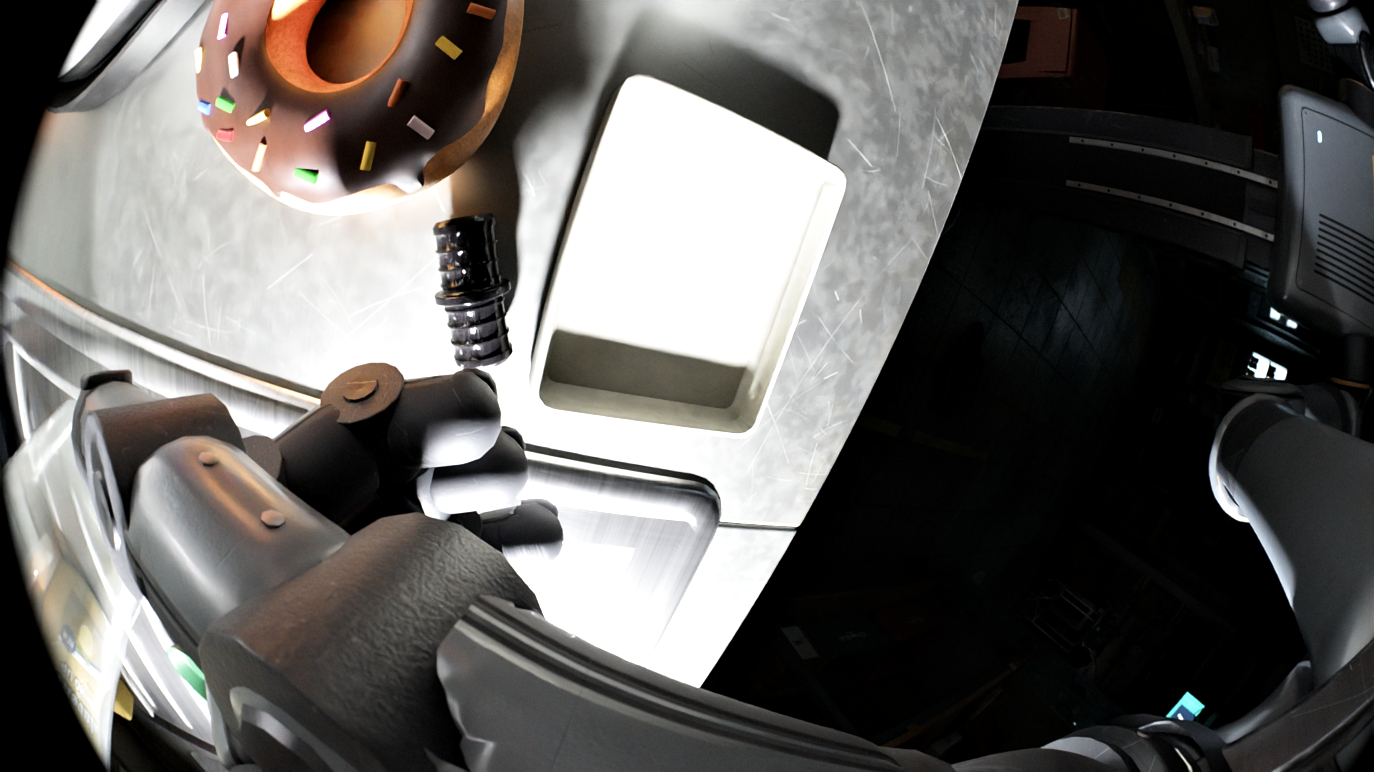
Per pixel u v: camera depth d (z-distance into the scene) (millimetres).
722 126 128
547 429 147
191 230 64
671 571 192
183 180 56
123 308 50
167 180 51
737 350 164
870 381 205
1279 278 228
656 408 156
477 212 112
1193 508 3000
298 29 52
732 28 120
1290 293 215
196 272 69
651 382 154
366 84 62
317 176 63
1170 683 3278
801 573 1697
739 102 132
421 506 72
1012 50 1203
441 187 105
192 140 53
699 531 188
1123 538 3559
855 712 1674
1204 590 2572
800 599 1511
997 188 760
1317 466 52
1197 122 875
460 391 63
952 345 1579
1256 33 462
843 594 1640
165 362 66
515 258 122
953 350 1558
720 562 208
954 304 1502
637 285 139
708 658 239
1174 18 550
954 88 165
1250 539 2273
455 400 62
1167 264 2209
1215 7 559
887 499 1758
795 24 127
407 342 116
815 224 151
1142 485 3617
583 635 190
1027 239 1588
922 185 177
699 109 118
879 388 1477
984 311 1603
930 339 1508
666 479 174
